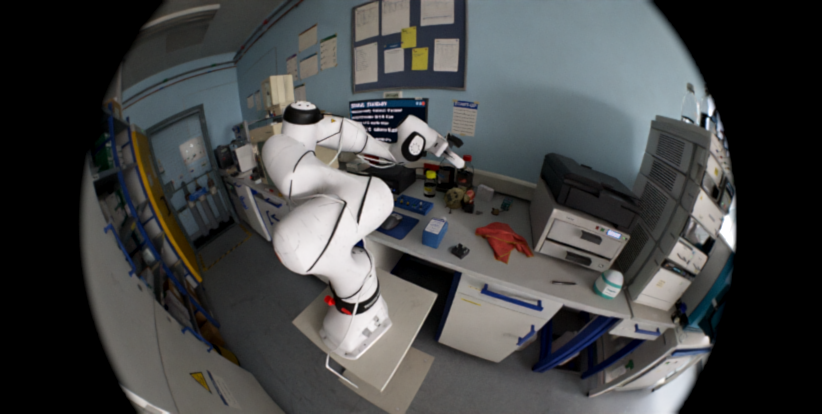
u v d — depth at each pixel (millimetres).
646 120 397
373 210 336
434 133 677
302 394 820
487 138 1024
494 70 788
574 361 879
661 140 265
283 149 331
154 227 734
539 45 579
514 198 1094
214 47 1022
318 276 1526
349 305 405
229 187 1943
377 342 453
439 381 971
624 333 407
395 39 890
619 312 382
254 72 1593
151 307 223
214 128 1873
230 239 2063
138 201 520
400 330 485
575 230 548
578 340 621
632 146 538
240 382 538
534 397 763
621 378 402
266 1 734
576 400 621
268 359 965
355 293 382
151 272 431
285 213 1218
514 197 1106
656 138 297
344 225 291
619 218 424
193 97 1286
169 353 191
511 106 857
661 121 235
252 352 971
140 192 530
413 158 657
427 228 716
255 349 999
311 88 1386
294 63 1296
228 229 2251
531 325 652
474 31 696
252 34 1171
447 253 704
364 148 641
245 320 1181
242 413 319
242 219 2470
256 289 1472
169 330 272
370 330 431
